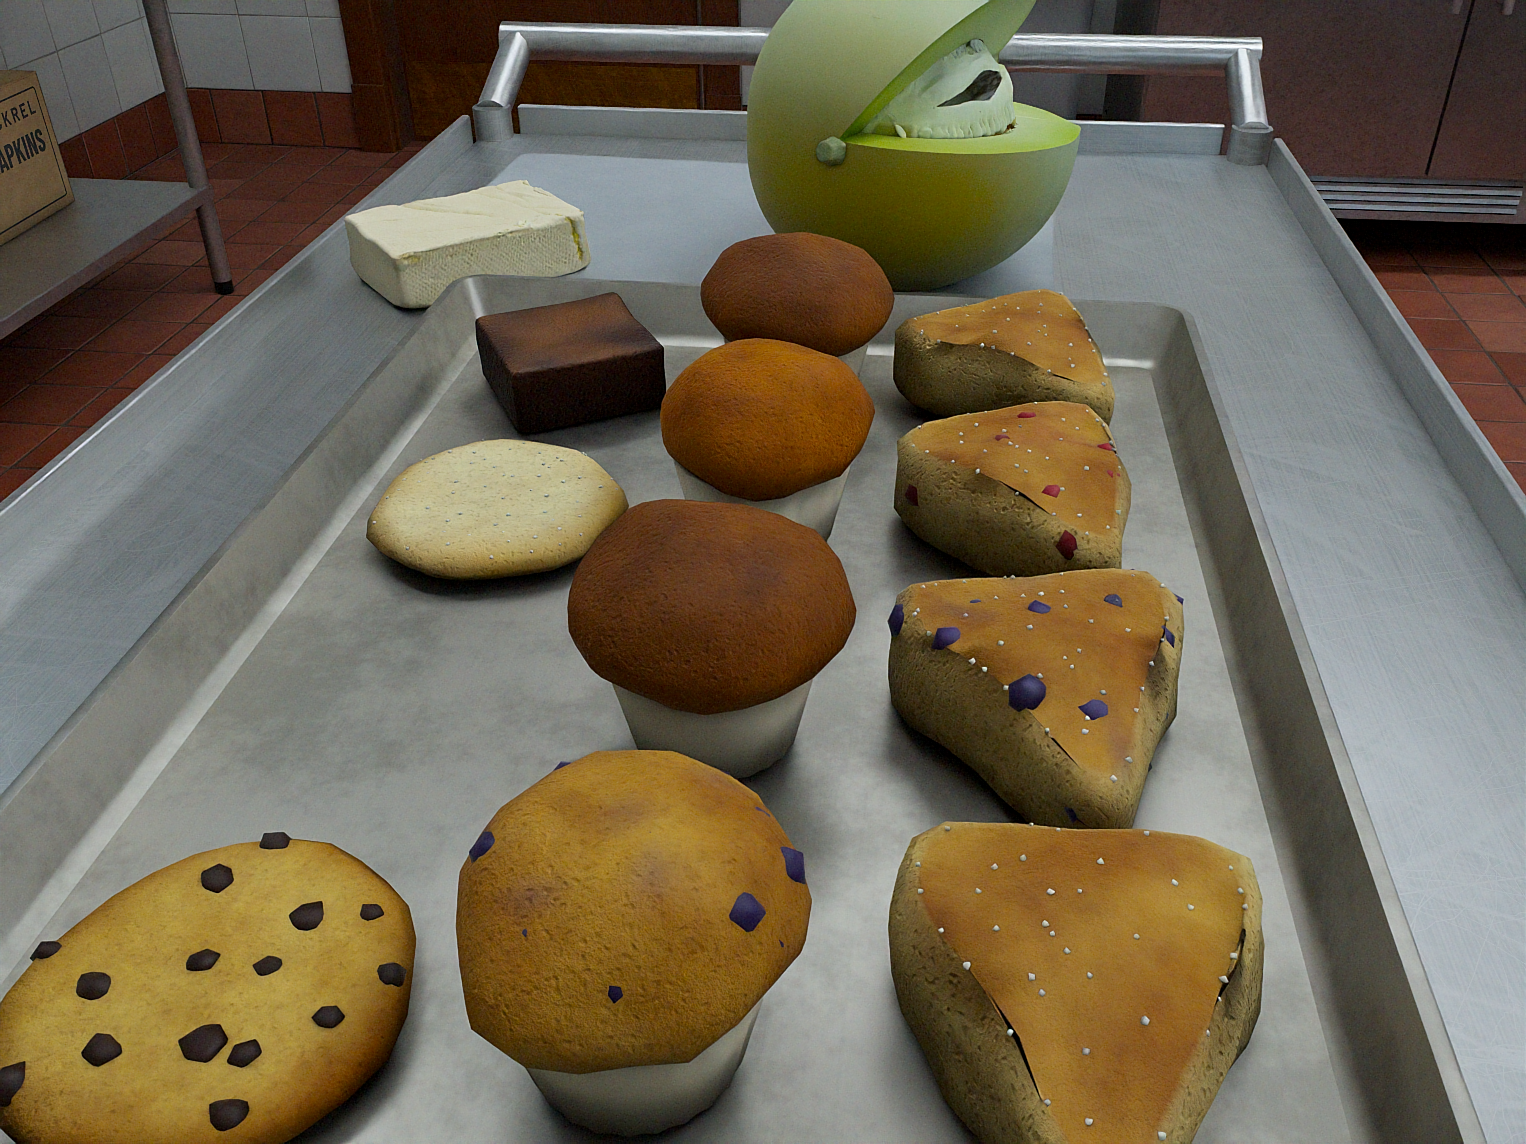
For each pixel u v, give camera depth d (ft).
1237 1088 0.928
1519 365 8.639
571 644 1.360
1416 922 1.058
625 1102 0.847
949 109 1.940
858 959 1.022
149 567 1.492
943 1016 0.875
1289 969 1.013
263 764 1.210
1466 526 1.553
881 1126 0.904
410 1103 0.920
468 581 1.457
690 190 2.600
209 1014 0.937
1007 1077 0.825
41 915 1.060
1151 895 0.911
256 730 1.250
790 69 1.924
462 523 1.472
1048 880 0.915
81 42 11.337
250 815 1.156
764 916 0.808
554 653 1.347
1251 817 1.149
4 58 10.435
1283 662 1.232
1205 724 1.252
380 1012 0.940
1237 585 1.390
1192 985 0.845
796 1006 0.986
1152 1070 0.799
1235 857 0.960
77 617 1.412
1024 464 1.409
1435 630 1.383
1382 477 1.650
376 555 1.501
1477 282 9.843
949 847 0.975
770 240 1.684
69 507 1.593
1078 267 2.250
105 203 9.026
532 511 1.495
